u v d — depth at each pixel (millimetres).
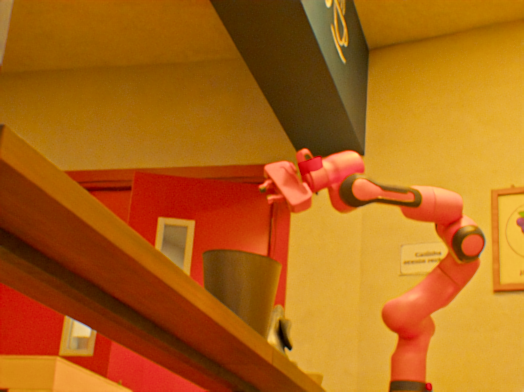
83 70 4835
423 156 4127
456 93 4156
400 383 2913
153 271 1748
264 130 4449
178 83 4664
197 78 4646
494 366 3669
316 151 4259
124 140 4624
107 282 1829
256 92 4534
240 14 3199
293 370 2771
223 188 4345
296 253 4187
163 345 2232
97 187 4578
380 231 4102
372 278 4044
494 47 4145
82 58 4742
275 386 2887
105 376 4250
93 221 1511
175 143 4546
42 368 1315
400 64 4348
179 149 4528
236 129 4489
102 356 4288
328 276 4111
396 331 2954
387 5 4091
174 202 4293
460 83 4164
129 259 1666
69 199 1434
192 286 1950
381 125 4284
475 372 3696
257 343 2409
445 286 2959
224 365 2605
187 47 4558
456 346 3767
